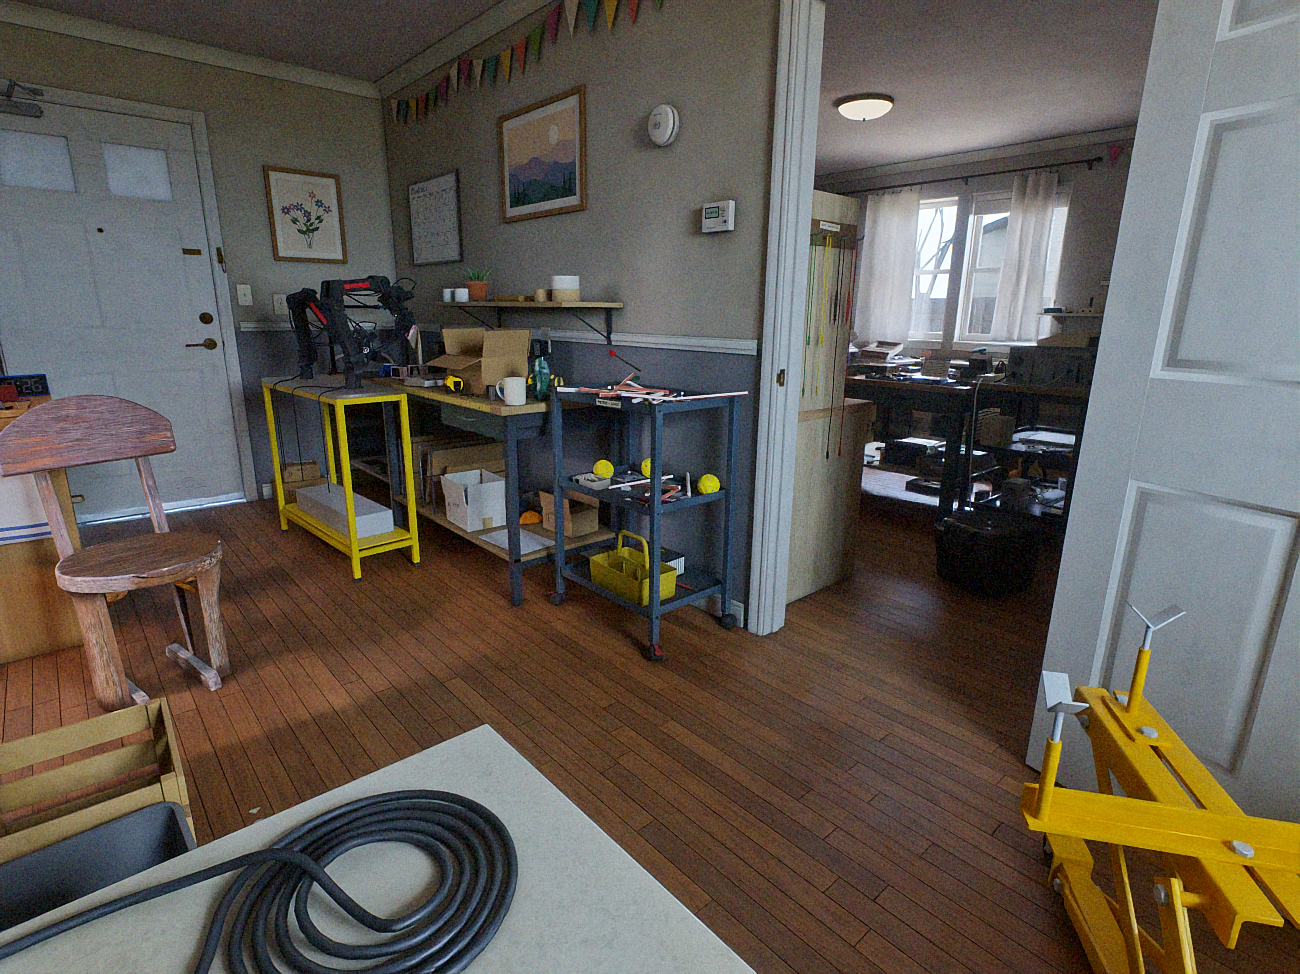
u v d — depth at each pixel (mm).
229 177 3684
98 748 1787
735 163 2207
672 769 1730
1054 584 2939
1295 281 1192
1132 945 1027
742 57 2121
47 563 2225
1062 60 3548
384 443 4428
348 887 341
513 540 2588
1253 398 1260
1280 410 1228
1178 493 1388
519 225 3209
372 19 3135
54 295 3313
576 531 2872
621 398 2344
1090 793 909
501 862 353
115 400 2107
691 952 309
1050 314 5144
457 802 396
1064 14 3002
